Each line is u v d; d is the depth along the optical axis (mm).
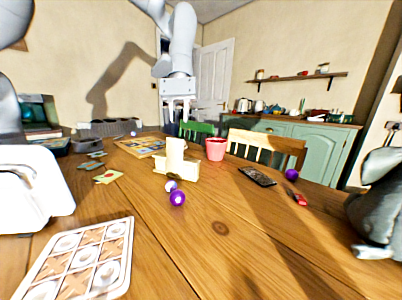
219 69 2353
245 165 632
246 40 2097
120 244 264
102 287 201
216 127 2634
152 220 324
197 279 219
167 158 493
